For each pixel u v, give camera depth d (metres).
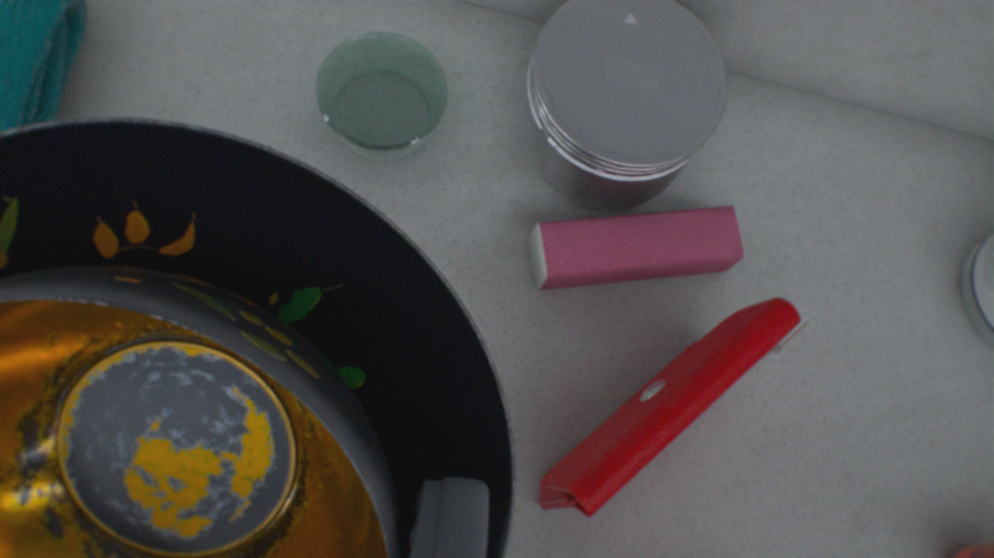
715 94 0.369
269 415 0.175
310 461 0.178
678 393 0.302
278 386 0.174
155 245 0.166
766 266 0.409
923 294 0.416
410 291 0.159
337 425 0.125
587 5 0.374
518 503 0.364
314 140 0.399
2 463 0.169
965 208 0.432
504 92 0.418
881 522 0.382
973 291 0.407
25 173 0.150
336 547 0.172
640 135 0.359
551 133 0.364
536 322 0.387
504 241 0.396
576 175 0.377
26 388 0.167
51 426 0.174
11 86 0.348
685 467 0.377
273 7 0.415
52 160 0.149
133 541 0.181
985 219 0.432
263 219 0.159
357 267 0.161
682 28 0.376
